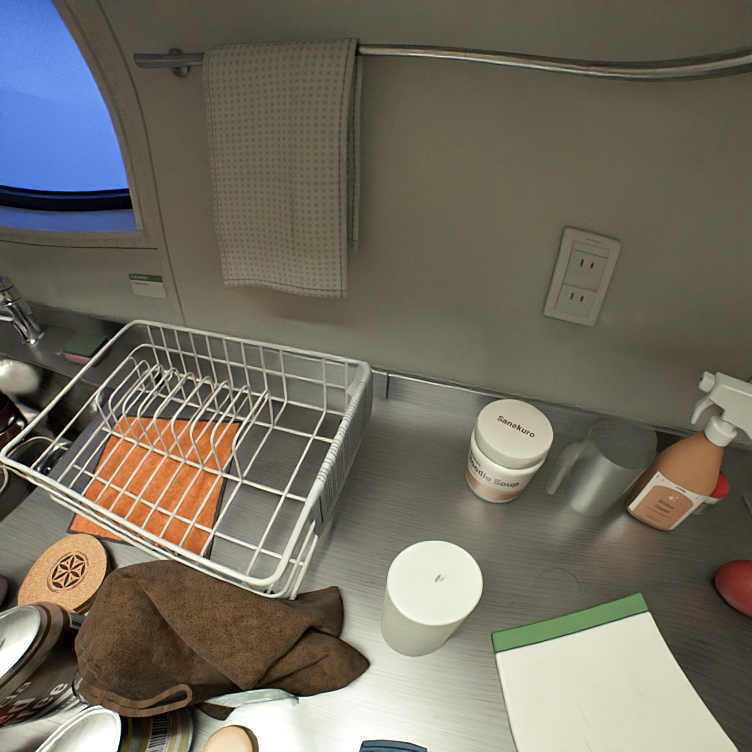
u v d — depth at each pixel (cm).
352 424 45.6
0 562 39.5
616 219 38.3
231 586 32.6
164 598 29.3
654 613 37.9
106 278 64.6
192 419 56.4
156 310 66.6
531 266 45.4
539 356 53.2
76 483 48.5
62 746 21.6
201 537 45.1
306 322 59.9
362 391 48.2
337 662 31.8
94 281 66.0
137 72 38.9
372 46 29.3
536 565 44.1
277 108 34.7
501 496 49.1
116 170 63.1
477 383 59.1
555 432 59.5
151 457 53.3
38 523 43.2
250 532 46.6
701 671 34.0
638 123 31.0
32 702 26.2
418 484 52.8
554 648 35.2
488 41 30.0
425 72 33.6
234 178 40.8
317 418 60.7
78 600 35.3
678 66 25.0
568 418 57.1
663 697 31.5
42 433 77.4
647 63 25.4
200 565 42.6
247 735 19.1
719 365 44.7
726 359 43.8
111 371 66.7
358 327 58.1
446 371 59.2
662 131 30.8
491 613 39.9
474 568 29.4
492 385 58.6
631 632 35.7
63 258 64.1
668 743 29.6
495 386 58.6
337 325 58.8
